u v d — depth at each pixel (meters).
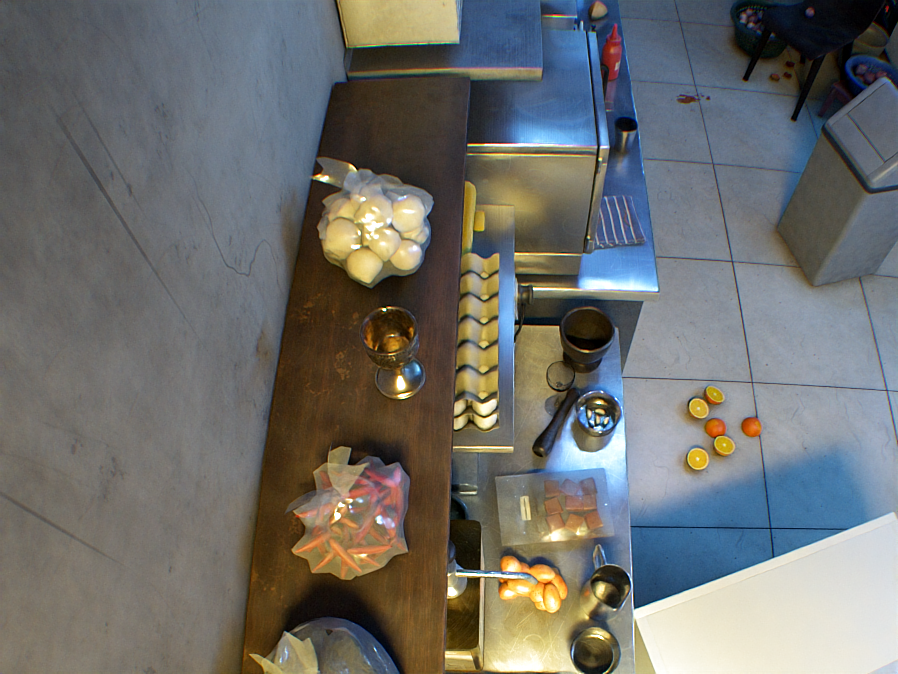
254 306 0.826
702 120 3.153
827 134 2.326
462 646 1.238
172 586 0.629
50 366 0.428
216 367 0.721
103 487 0.506
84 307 0.464
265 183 0.829
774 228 2.931
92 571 0.491
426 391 0.904
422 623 0.812
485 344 1.178
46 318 0.419
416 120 1.065
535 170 1.450
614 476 1.703
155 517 0.594
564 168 1.441
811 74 2.909
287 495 0.862
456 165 1.030
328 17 1.037
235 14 0.669
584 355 1.679
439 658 0.799
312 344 0.930
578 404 1.710
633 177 1.944
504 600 1.613
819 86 3.266
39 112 0.382
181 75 0.569
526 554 1.646
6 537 0.388
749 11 3.249
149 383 0.574
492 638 1.586
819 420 2.629
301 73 0.928
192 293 0.649
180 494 0.645
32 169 0.383
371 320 0.822
